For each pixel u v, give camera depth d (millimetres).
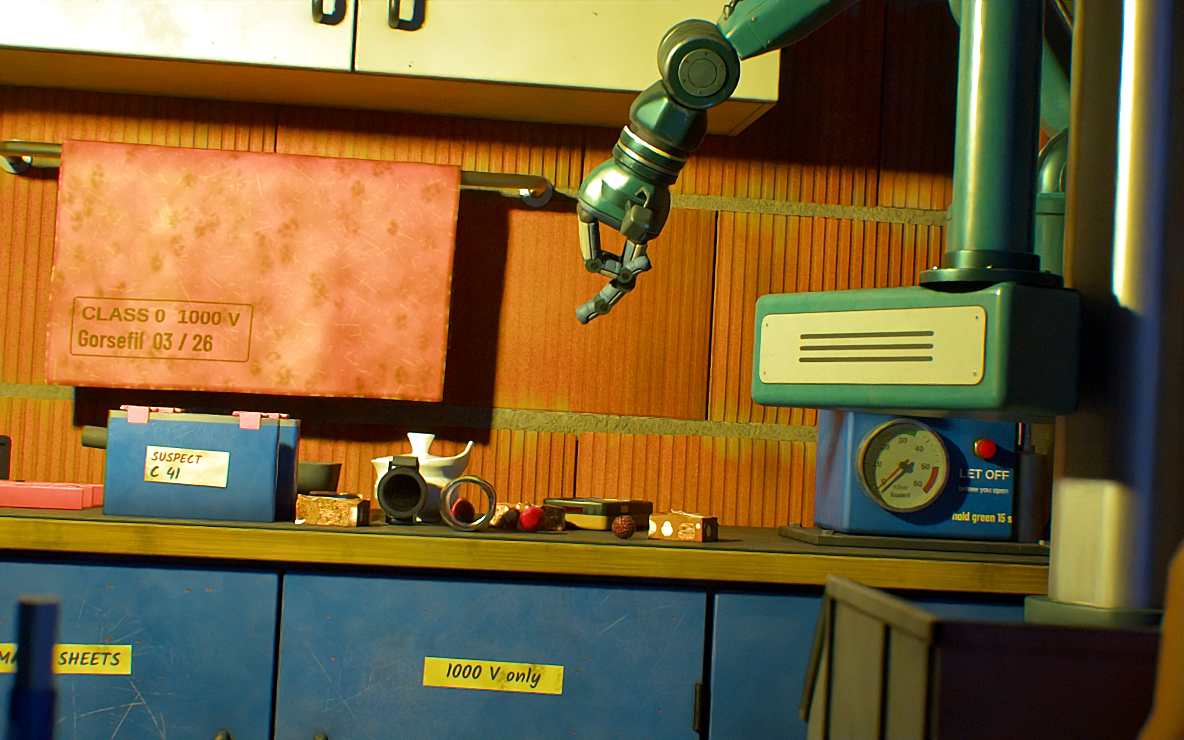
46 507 1738
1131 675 432
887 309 1268
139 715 1650
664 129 1600
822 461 1928
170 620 1655
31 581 1644
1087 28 1245
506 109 2066
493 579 1687
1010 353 1177
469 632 1682
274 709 2089
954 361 1208
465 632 1682
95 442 1930
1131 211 1207
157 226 2006
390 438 2118
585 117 2091
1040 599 1230
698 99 1592
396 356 2029
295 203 2021
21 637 307
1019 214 1208
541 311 2139
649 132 1604
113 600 1651
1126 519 1198
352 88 1986
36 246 2084
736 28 1575
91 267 1999
